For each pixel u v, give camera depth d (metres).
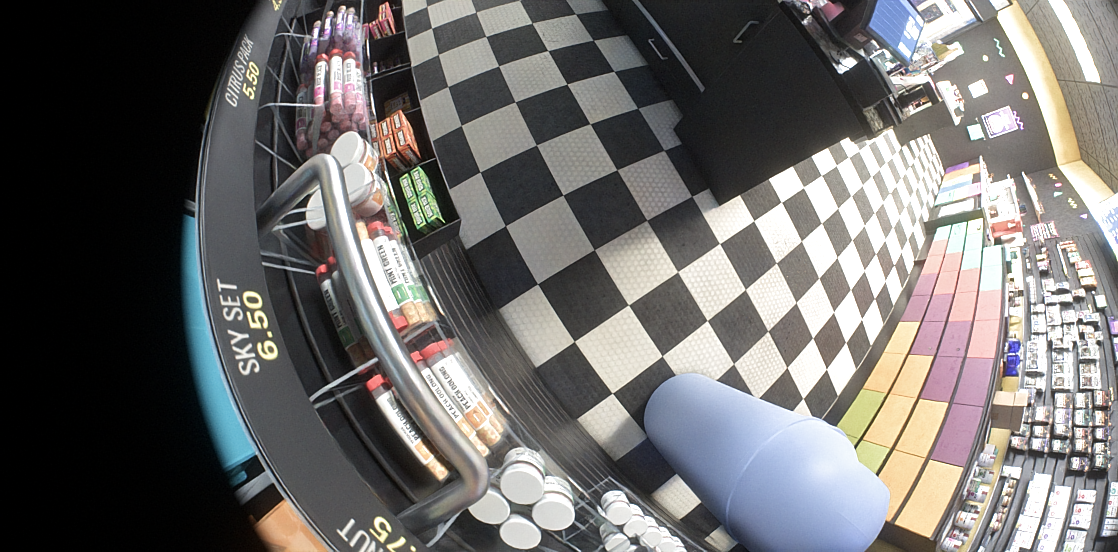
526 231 1.135
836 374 1.890
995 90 2.620
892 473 1.027
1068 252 1.277
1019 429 0.745
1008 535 0.424
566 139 1.250
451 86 0.985
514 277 1.092
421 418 0.051
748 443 0.692
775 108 0.975
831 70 0.722
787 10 0.683
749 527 0.503
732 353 1.512
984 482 0.766
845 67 0.750
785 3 0.670
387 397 0.150
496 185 1.087
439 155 0.964
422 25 0.862
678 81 1.376
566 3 1.295
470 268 0.933
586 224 1.258
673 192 1.472
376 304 0.050
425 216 0.371
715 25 1.016
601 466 0.901
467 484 0.052
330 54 0.106
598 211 1.289
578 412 1.133
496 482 0.215
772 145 1.090
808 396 1.739
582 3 1.345
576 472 0.630
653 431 1.125
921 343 1.692
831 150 2.198
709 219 1.547
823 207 2.016
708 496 0.680
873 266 2.268
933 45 1.063
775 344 1.651
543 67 1.217
